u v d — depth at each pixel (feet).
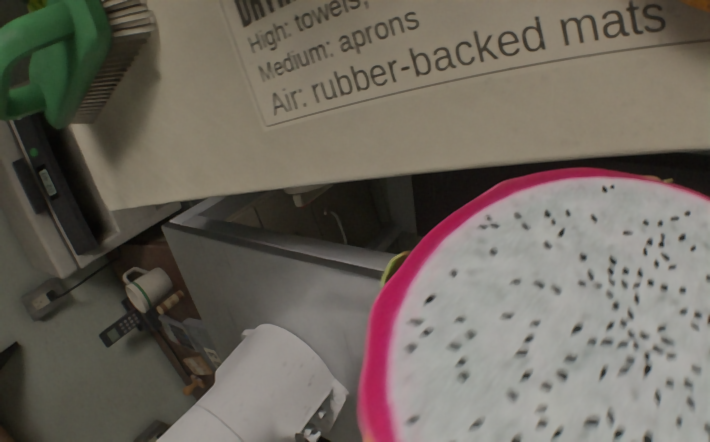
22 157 2.175
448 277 0.240
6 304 3.081
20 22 0.548
